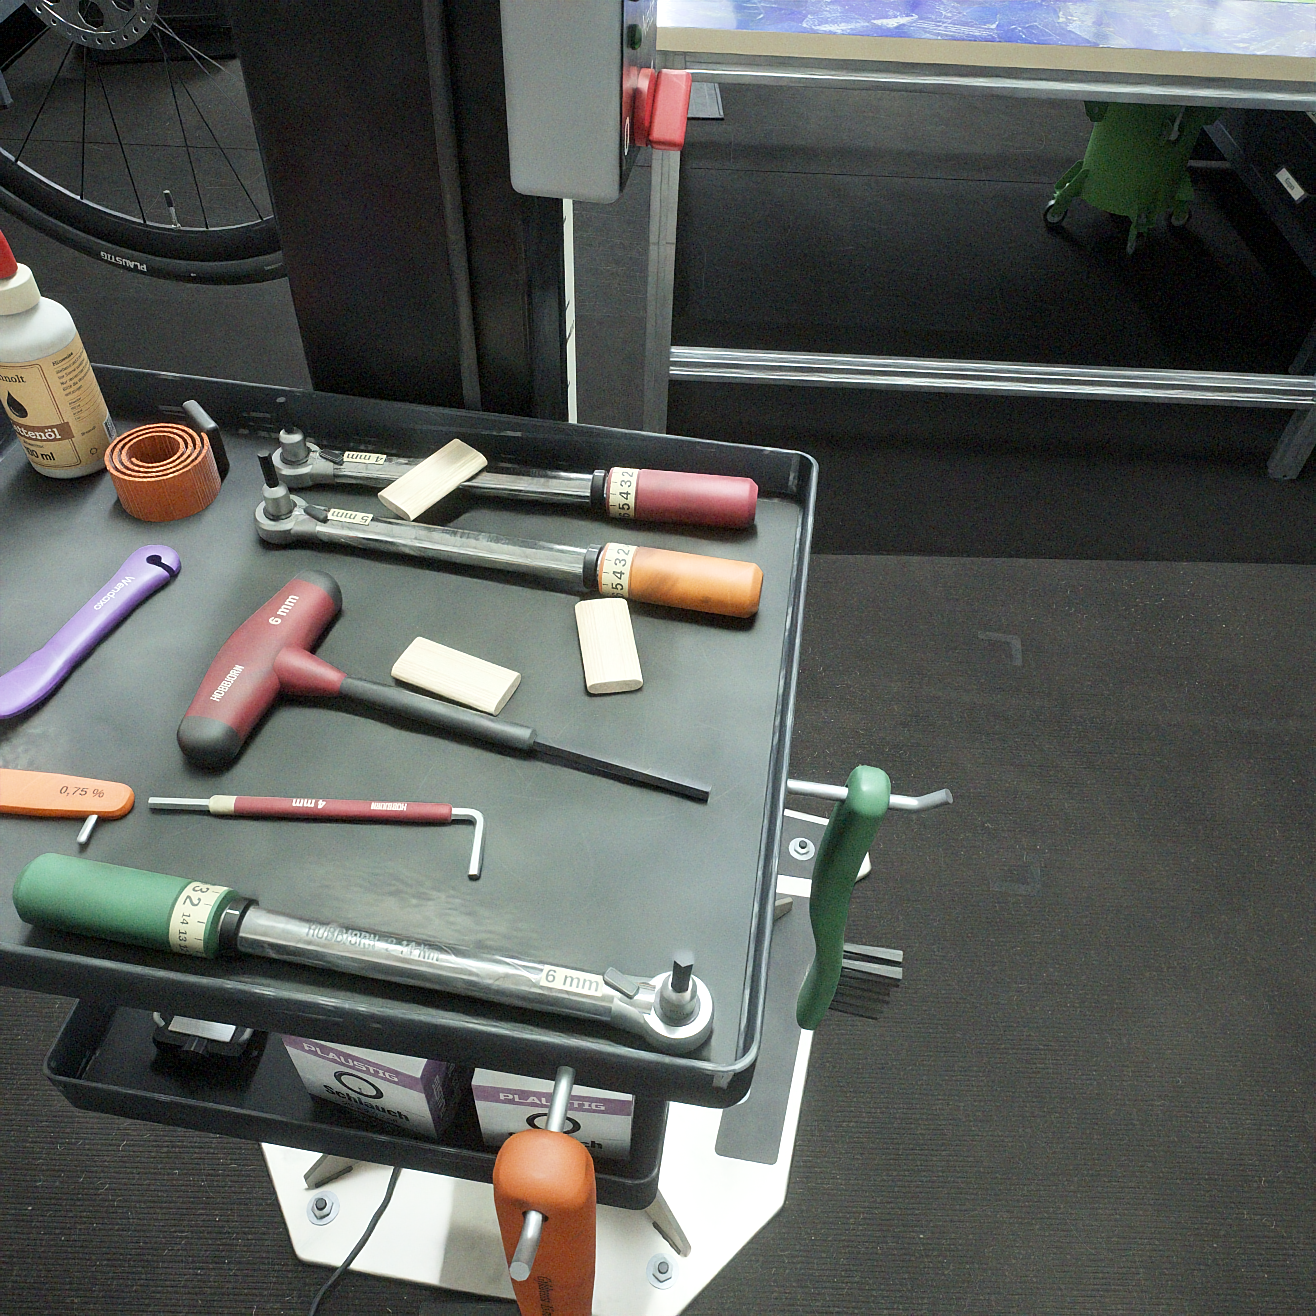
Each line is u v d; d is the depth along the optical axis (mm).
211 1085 685
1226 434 2309
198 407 567
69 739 459
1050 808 1658
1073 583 1989
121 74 3368
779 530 561
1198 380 2057
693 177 3033
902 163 3136
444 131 476
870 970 526
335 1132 629
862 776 431
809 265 2731
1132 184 2730
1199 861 1604
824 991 533
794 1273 1226
